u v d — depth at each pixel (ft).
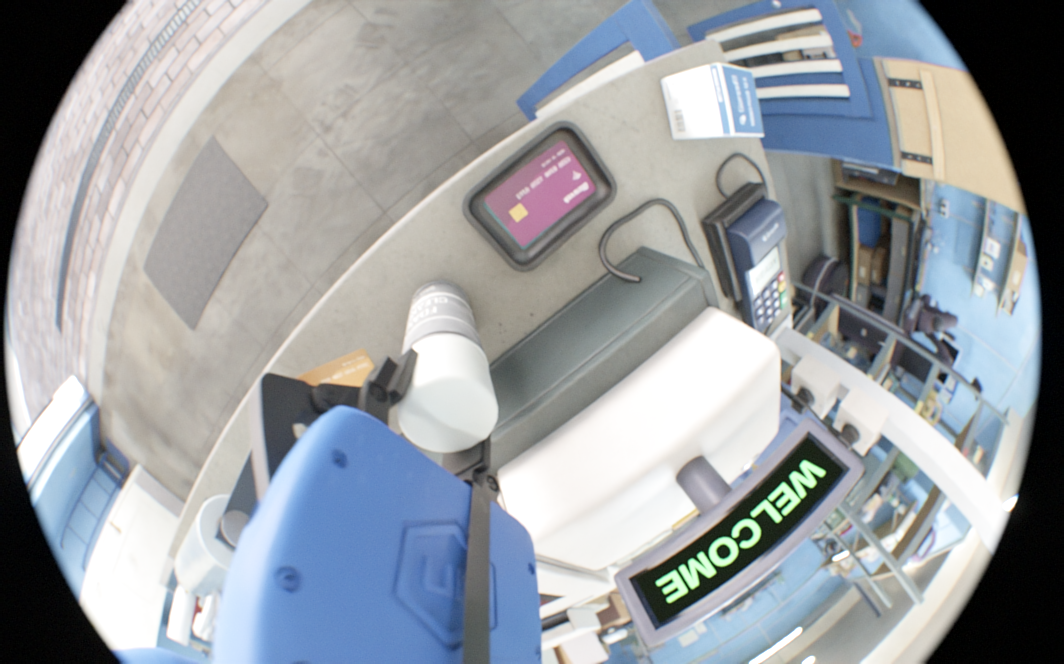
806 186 4.687
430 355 0.502
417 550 0.223
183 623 0.869
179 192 2.172
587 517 0.608
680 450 0.587
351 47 2.249
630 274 0.862
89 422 1.986
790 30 2.833
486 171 0.773
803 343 1.284
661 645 10.118
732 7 2.625
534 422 0.765
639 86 0.738
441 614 0.188
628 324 0.761
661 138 0.832
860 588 4.002
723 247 0.963
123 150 1.314
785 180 4.483
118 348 2.412
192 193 2.277
